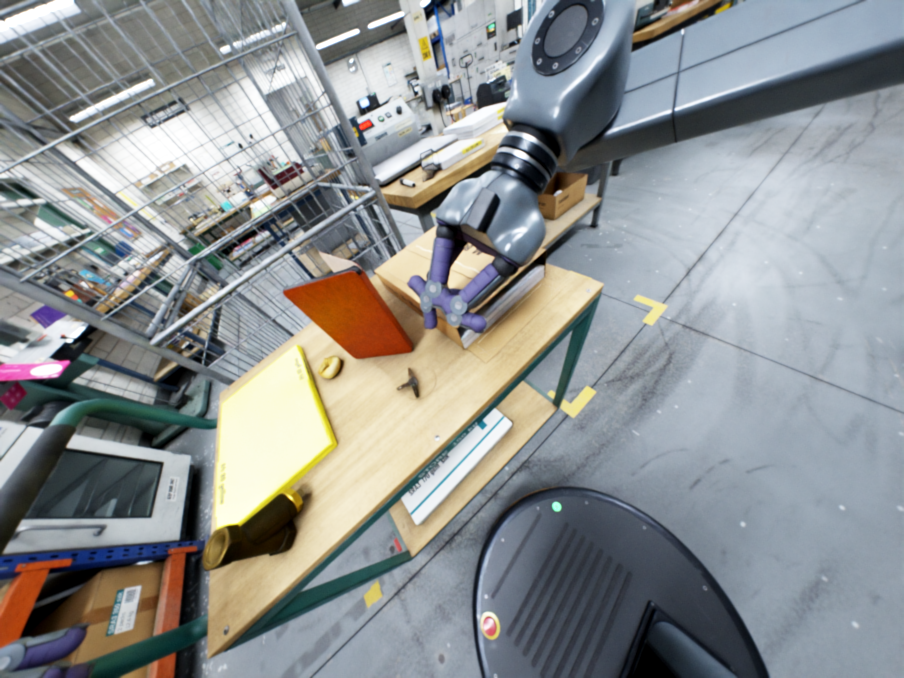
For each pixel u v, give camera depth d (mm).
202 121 4289
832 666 442
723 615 402
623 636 428
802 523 575
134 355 2084
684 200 1504
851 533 536
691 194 1519
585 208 1431
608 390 958
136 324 2336
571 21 134
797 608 501
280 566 254
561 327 332
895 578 475
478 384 319
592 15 128
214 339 2579
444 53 7736
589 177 1951
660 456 772
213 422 483
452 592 732
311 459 313
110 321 416
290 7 338
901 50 108
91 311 394
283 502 262
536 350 321
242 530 223
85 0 2725
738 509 634
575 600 480
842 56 116
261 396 428
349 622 760
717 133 1896
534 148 172
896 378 670
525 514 603
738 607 533
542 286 388
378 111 967
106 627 711
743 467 682
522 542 569
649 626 415
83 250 2337
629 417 874
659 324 1052
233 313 917
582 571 504
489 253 237
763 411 744
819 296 889
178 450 1607
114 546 865
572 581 498
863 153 1257
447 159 746
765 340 866
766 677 350
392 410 337
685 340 971
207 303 485
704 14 1514
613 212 1662
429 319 313
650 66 167
